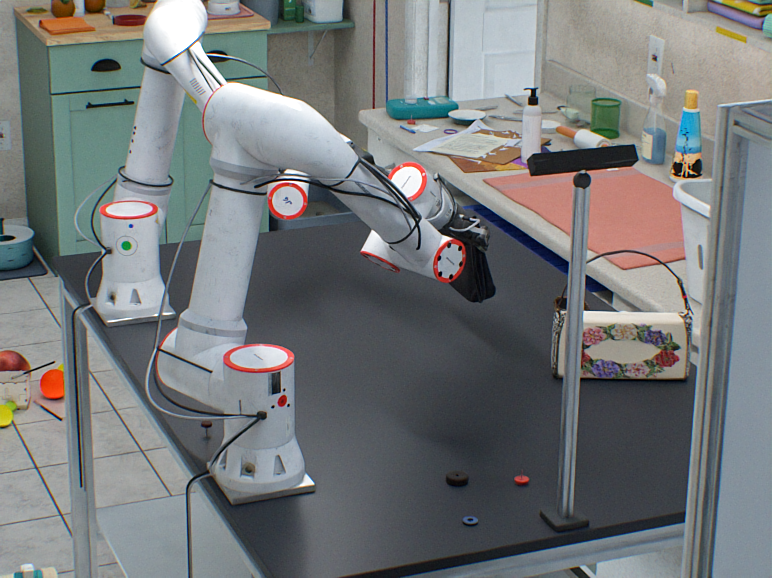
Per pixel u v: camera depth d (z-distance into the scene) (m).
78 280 3.923
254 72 6.421
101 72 6.205
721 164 1.639
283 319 3.721
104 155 6.315
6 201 6.788
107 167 6.334
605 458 3.125
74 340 3.736
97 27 6.244
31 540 4.638
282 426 2.950
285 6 6.836
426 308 3.790
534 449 3.155
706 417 1.716
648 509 2.948
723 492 1.777
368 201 2.994
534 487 3.017
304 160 2.894
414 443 3.172
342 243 4.175
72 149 6.263
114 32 6.174
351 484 3.019
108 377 5.631
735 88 4.509
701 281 3.738
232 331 3.012
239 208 2.979
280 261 4.054
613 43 5.049
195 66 3.541
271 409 2.927
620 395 3.378
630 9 4.940
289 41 7.016
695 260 3.740
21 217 6.831
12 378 5.383
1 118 6.677
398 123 5.076
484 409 3.311
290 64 7.049
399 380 3.432
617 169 4.657
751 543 1.815
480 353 3.563
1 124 6.679
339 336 3.637
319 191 7.208
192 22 3.570
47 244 6.538
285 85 7.070
